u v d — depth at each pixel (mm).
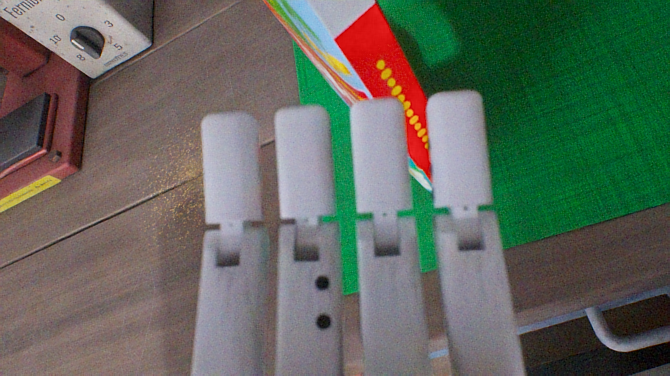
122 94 572
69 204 530
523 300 291
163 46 580
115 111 564
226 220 124
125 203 489
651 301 797
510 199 317
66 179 552
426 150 265
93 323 441
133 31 562
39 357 454
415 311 110
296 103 441
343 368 114
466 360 104
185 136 491
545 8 364
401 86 220
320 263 118
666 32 317
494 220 119
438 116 121
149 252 446
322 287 115
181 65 544
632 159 294
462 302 110
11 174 574
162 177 481
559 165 312
